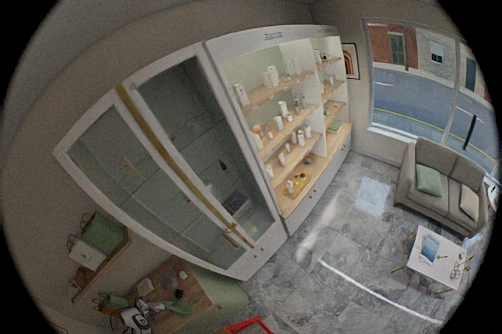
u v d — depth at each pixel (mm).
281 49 1103
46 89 224
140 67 598
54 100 297
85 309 477
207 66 526
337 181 2061
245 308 1259
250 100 928
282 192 1538
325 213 1802
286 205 1435
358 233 1422
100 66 437
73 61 297
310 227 1754
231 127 709
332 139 1846
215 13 693
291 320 1013
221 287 1113
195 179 675
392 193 1506
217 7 674
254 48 648
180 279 933
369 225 1415
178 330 656
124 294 858
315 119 1425
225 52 571
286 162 1368
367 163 2030
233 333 959
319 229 1686
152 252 1005
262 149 1068
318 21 1241
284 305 1171
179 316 674
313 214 1864
